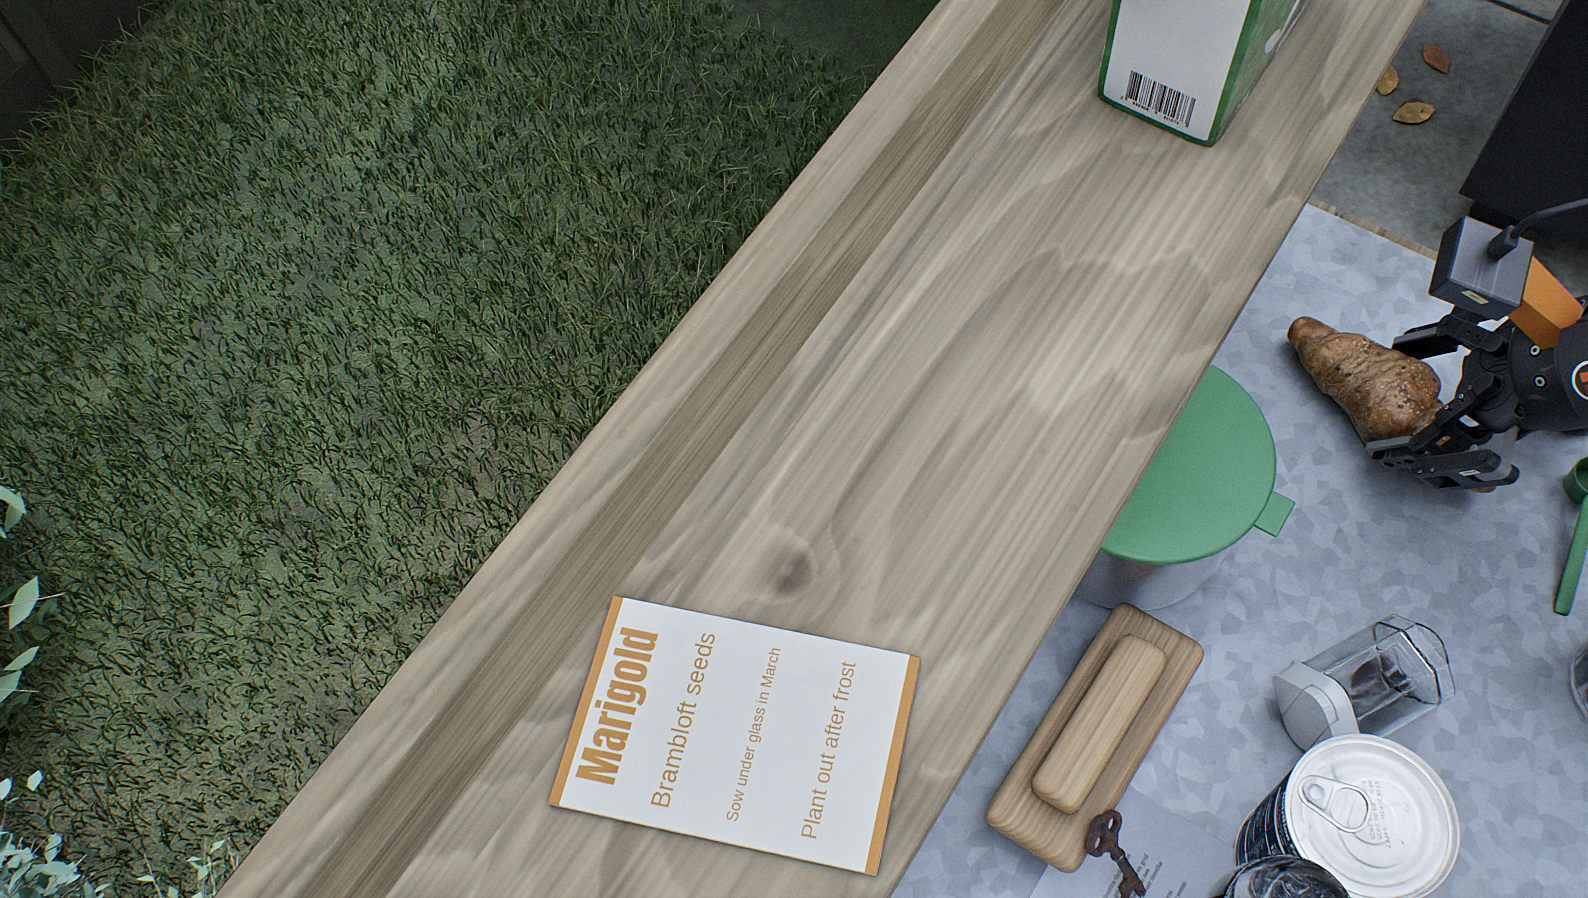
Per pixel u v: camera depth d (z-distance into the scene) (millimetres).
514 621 443
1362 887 714
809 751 540
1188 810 844
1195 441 843
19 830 4192
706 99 5034
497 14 5137
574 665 561
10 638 4420
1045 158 675
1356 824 730
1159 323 631
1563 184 1891
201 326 4843
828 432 608
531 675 476
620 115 5002
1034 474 597
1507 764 854
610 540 479
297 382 4675
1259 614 901
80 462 4671
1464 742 860
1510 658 885
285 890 404
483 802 536
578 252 4747
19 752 4280
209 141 5185
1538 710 869
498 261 4804
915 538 584
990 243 653
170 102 5367
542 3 5237
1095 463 599
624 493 470
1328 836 726
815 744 542
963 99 580
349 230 4922
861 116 533
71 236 5119
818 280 534
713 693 552
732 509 592
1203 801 846
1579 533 910
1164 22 626
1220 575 914
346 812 414
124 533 4576
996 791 851
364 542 4485
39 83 5391
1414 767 744
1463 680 879
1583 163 1847
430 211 4883
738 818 529
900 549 582
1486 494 938
